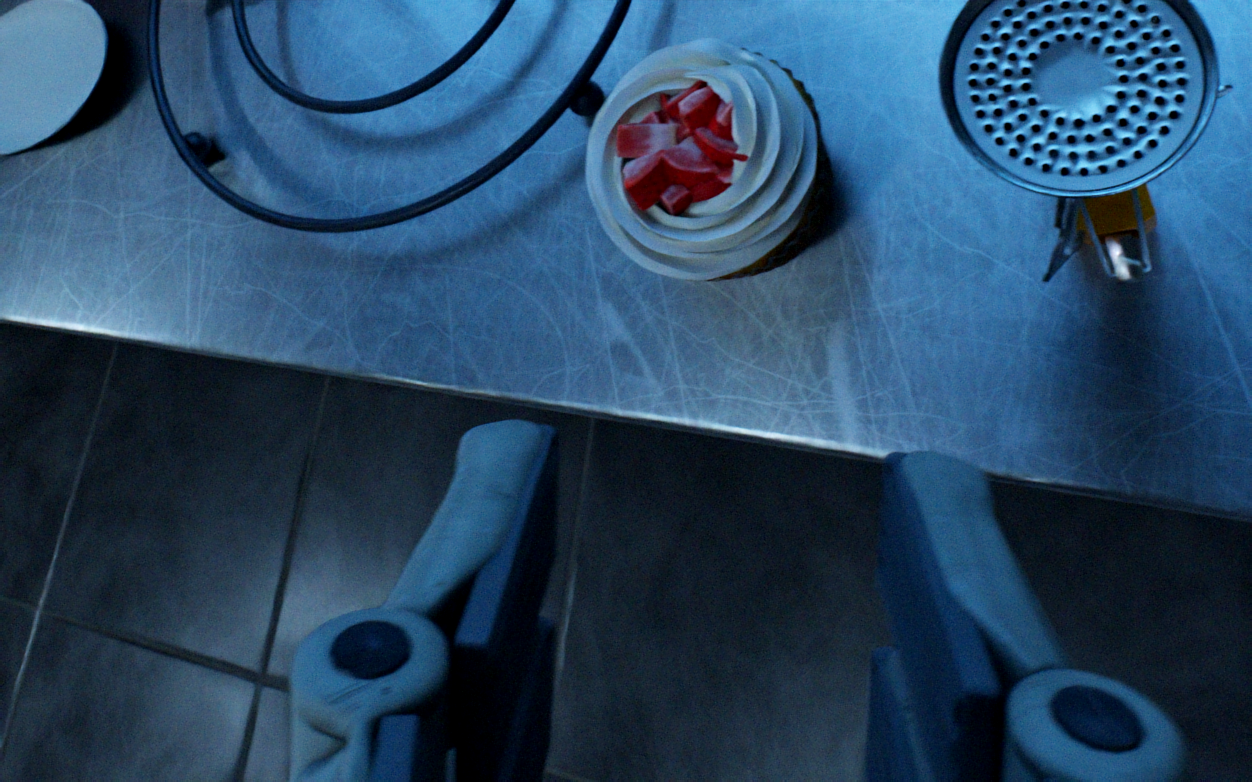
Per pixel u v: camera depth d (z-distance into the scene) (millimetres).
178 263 429
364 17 436
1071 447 288
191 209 436
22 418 1568
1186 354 285
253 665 1296
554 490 166
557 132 383
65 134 480
